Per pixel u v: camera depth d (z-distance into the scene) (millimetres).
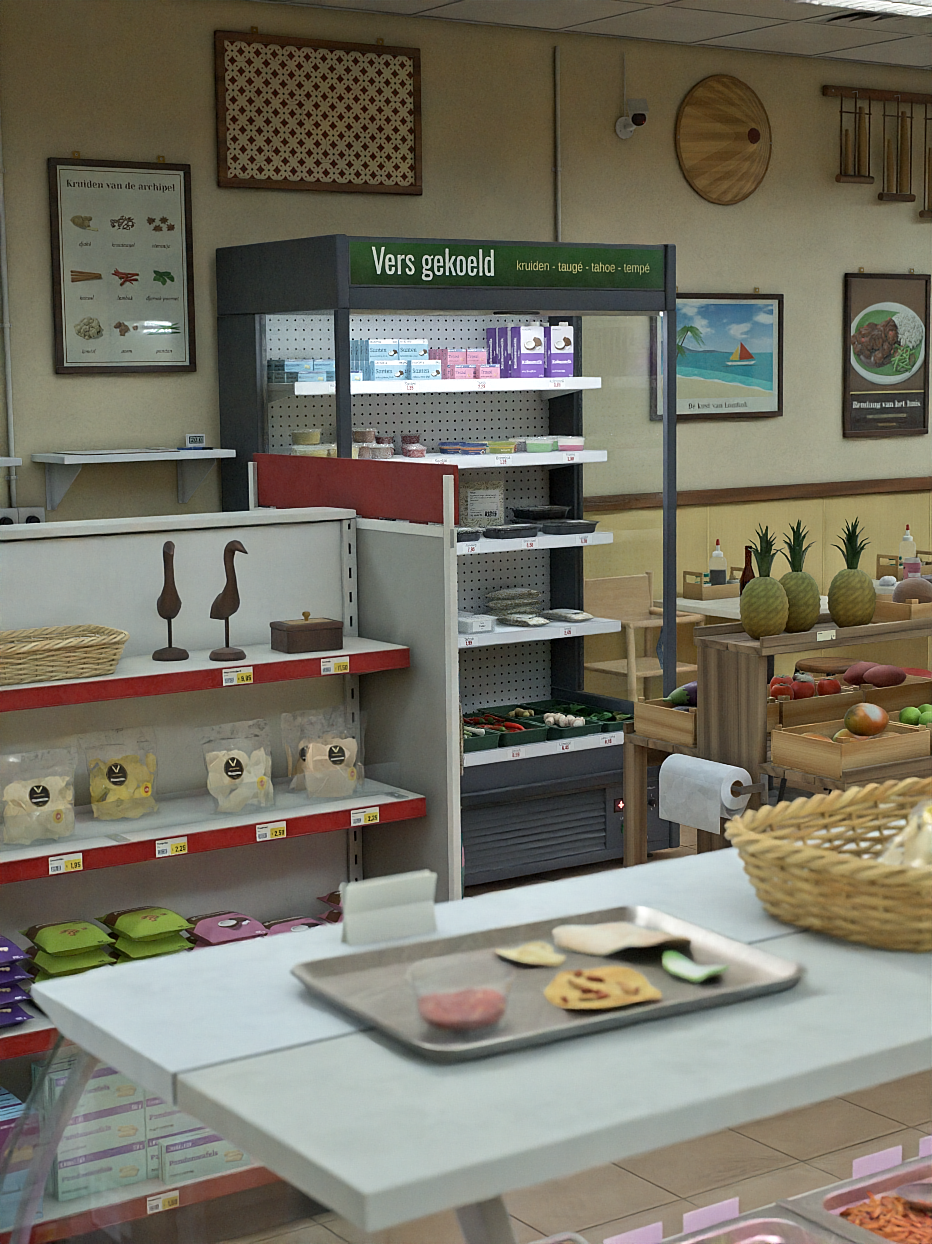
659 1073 1205
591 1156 1119
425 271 5911
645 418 7433
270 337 6345
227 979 1401
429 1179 1058
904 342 8127
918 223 8128
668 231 7411
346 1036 1278
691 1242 2026
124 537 3880
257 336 6162
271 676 3820
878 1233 2075
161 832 3705
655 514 7498
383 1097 1171
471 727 6533
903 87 8010
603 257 6272
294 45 6451
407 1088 1185
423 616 3980
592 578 7360
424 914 1511
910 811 1690
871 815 1677
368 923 1487
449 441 6760
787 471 7855
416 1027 1285
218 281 6324
